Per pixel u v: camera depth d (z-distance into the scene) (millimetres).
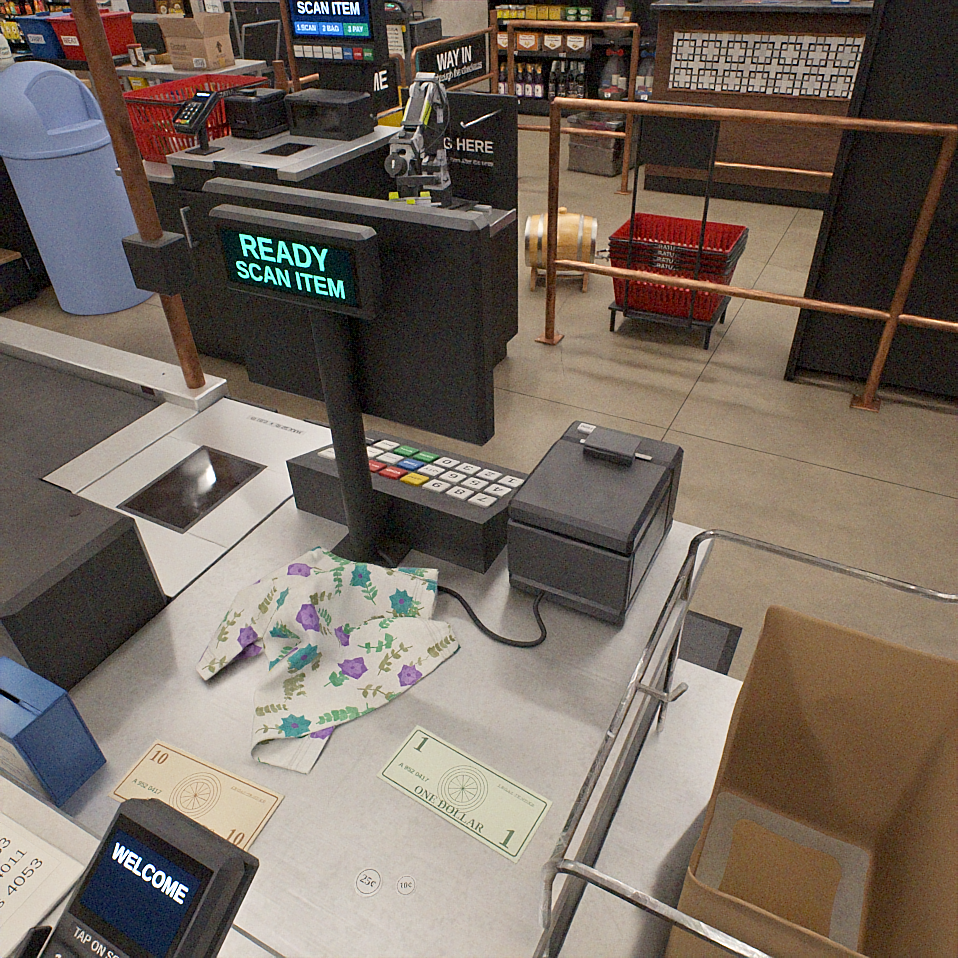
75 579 779
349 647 839
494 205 2879
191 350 1235
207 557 969
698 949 606
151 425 1227
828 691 796
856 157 2480
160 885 405
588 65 6790
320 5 2687
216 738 753
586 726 751
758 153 4571
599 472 855
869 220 2562
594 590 831
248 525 1018
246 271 719
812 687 803
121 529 819
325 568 925
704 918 576
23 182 3311
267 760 729
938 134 2250
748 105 4457
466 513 902
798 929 528
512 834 664
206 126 2787
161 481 1105
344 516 1000
